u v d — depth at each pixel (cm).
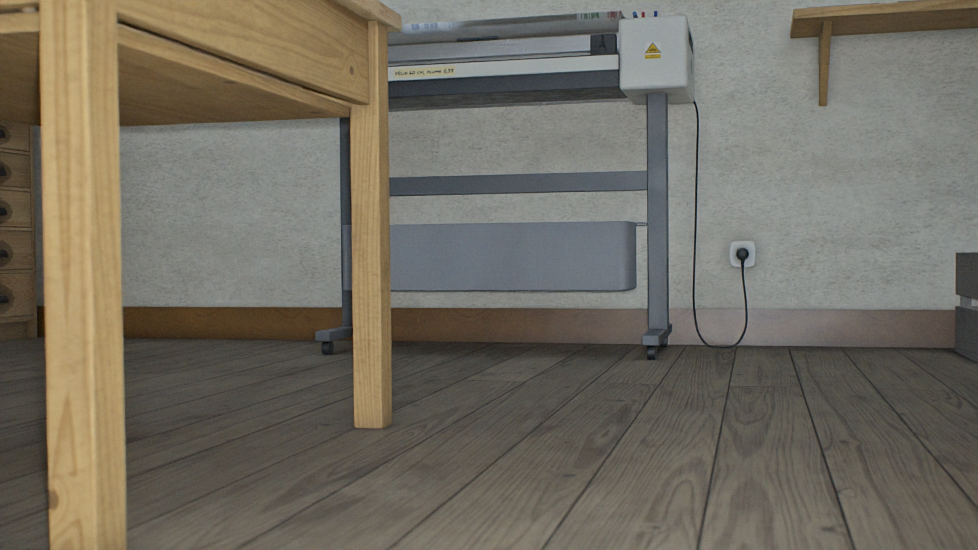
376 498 135.3
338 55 173.8
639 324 351.6
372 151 187.9
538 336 360.1
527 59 318.5
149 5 119.6
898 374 261.7
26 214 397.3
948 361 290.2
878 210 333.0
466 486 141.7
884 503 130.2
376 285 188.4
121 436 111.3
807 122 337.5
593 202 354.9
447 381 256.1
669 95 323.5
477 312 365.1
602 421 194.3
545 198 358.9
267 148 383.3
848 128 334.5
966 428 183.2
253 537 117.3
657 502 131.8
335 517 125.8
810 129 337.3
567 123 356.3
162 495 138.1
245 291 387.0
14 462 161.1
